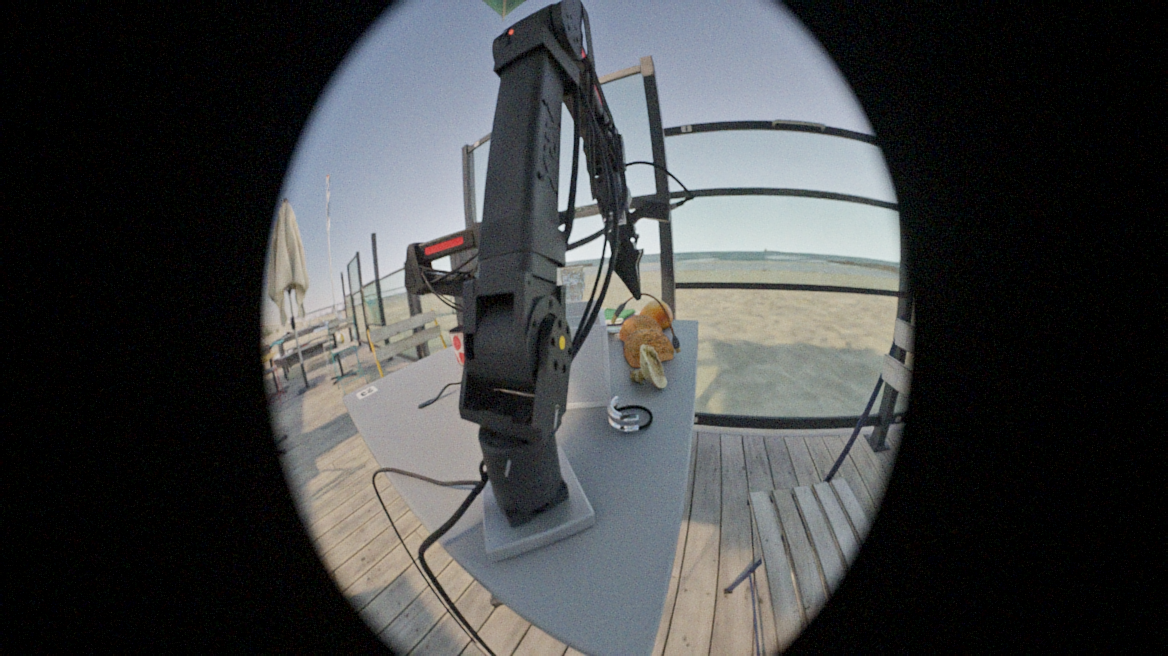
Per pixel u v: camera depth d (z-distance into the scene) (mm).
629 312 672
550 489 167
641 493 193
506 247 159
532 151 156
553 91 176
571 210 197
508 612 580
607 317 654
